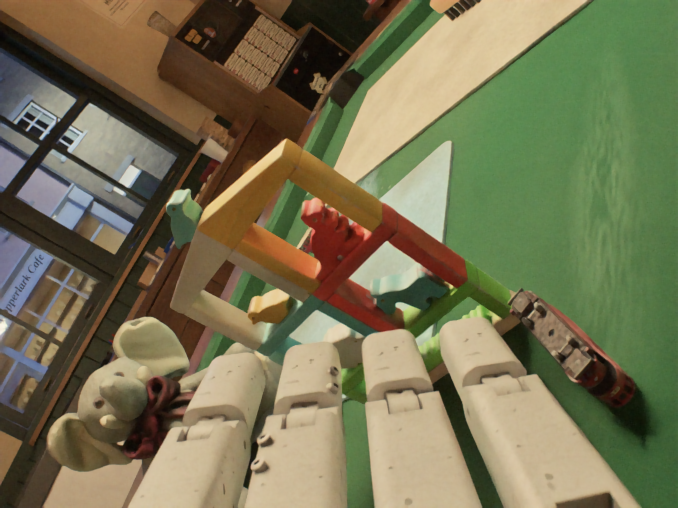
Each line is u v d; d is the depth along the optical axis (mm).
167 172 2708
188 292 331
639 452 214
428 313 329
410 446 83
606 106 367
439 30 858
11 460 1852
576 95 409
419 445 83
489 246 406
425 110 697
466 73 638
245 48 2700
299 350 130
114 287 2281
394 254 540
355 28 2853
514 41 562
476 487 285
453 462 77
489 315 339
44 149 2399
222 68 2573
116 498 1070
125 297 2301
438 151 585
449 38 783
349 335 350
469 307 386
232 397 111
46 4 2515
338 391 110
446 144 576
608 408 240
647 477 204
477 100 578
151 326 630
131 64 2677
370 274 565
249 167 2427
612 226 302
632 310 259
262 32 2798
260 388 128
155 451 546
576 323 288
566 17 486
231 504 87
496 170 459
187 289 329
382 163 746
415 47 936
